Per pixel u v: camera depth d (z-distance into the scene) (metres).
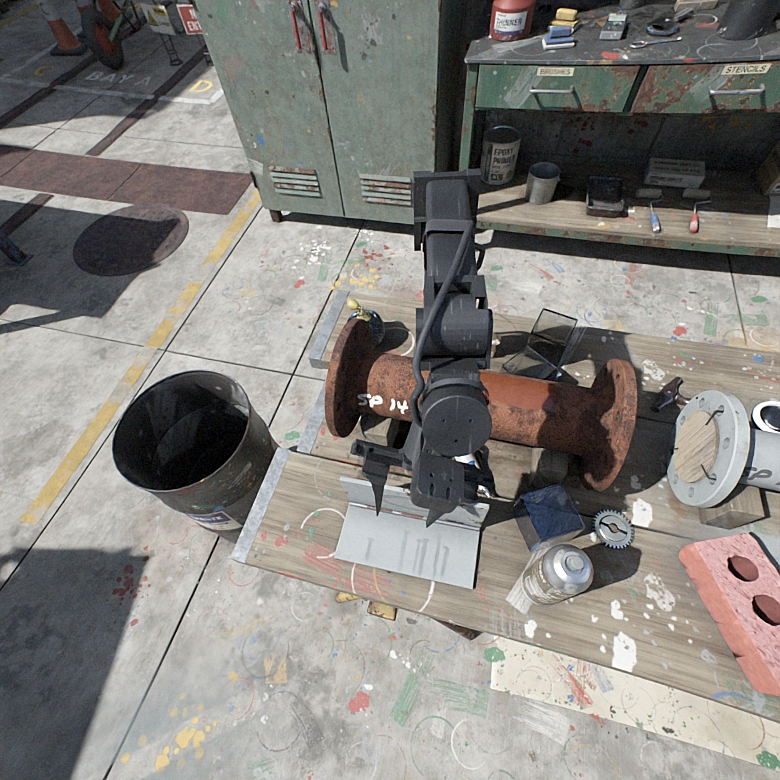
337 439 0.847
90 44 3.531
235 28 1.690
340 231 2.407
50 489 1.670
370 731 1.204
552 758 1.150
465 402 0.360
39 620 1.421
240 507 1.207
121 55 3.763
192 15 3.498
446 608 0.674
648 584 0.673
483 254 0.523
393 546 0.723
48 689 1.316
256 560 0.733
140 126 3.225
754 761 1.131
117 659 1.343
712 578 0.624
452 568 0.698
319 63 1.720
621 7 1.608
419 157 1.919
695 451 0.666
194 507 1.115
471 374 0.384
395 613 0.711
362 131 1.886
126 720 1.258
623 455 0.590
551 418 0.652
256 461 1.156
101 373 1.970
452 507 0.393
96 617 1.412
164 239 2.472
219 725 1.235
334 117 1.867
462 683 1.249
